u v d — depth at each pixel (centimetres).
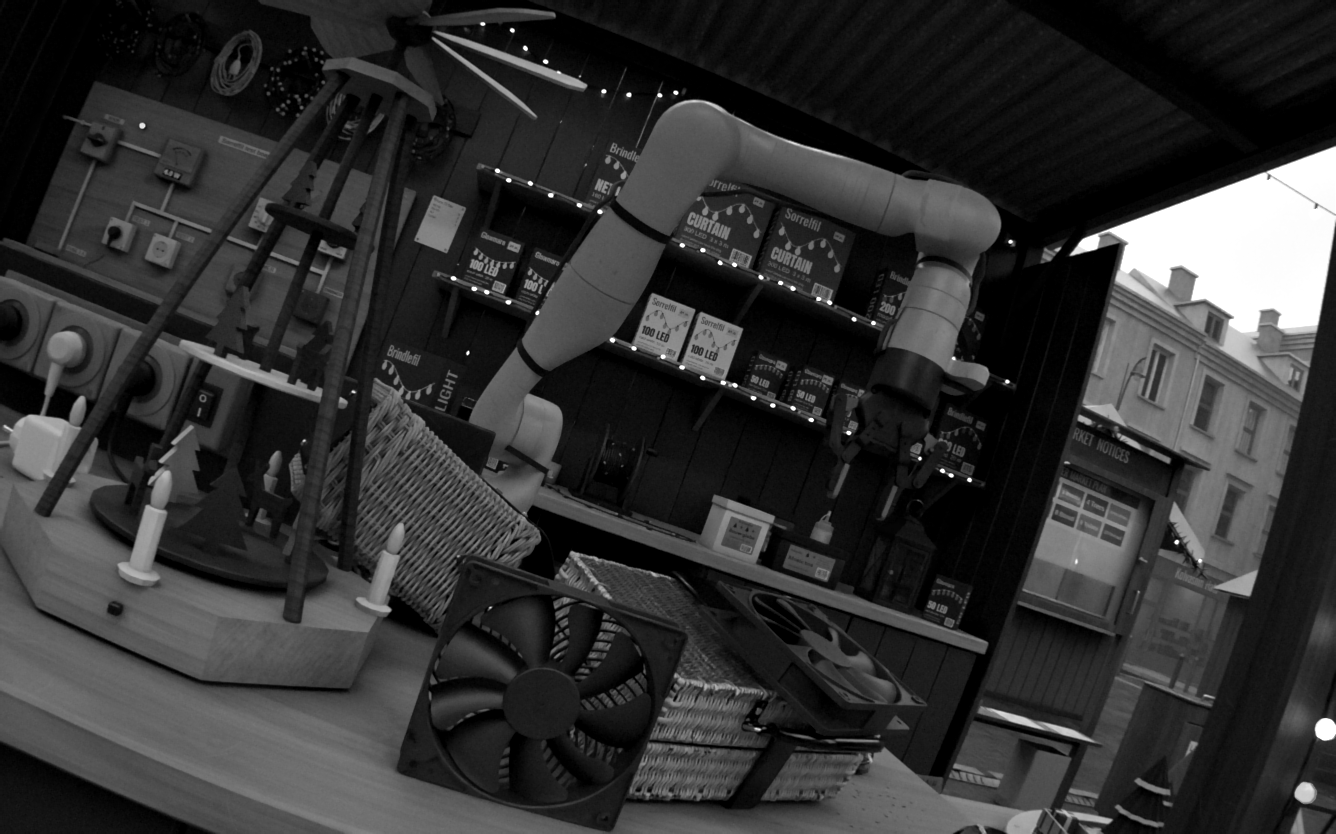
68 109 233.9
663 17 251.0
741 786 53.6
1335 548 43.8
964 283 91.5
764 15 229.7
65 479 44.5
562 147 260.4
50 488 44.1
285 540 59.8
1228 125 175.9
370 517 64.4
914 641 223.8
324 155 57.5
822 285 255.1
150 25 236.1
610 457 238.5
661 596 58.6
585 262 99.1
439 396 210.7
